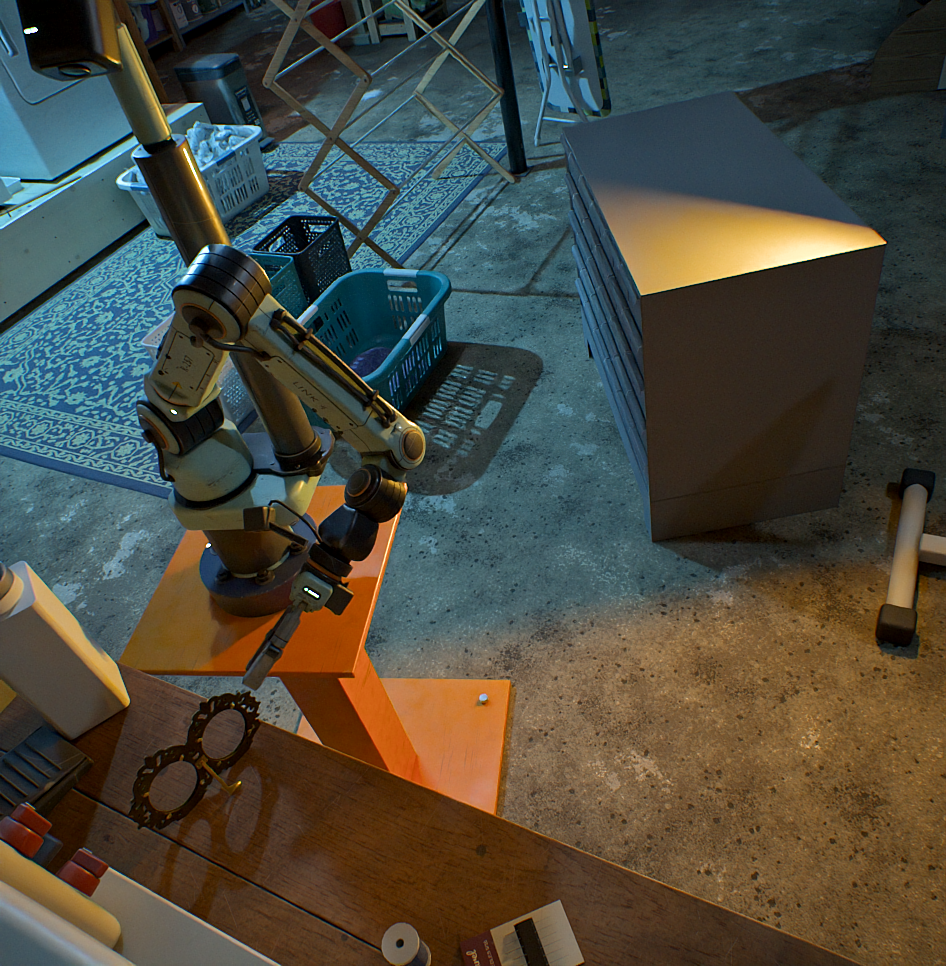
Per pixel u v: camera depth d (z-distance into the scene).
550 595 1.832
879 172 2.957
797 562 1.770
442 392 2.486
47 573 2.217
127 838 0.774
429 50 5.237
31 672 0.798
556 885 0.670
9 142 3.528
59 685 0.825
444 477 2.196
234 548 1.022
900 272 2.481
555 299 2.752
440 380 2.535
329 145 2.702
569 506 2.025
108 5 0.630
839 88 3.571
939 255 2.507
